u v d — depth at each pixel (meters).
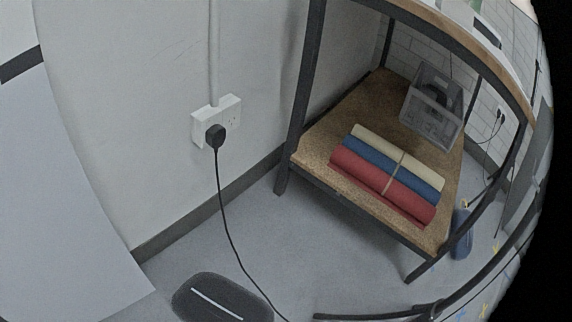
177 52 0.494
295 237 0.831
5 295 0.299
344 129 0.921
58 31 0.317
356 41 1.129
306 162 0.805
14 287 0.325
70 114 0.395
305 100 0.707
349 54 1.128
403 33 1.220
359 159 0.728
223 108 0.612
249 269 0.748
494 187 0.300
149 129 0.536
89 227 0.443
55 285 0.414
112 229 0.485
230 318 0.558
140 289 0.629
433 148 0.837
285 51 0.742
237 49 0.603
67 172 0.377
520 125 0.196
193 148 0.664
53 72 0.341
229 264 0.762
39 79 0.297
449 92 0.987
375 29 1.291
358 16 1.025
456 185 0.679
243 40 0.602
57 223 0.388
